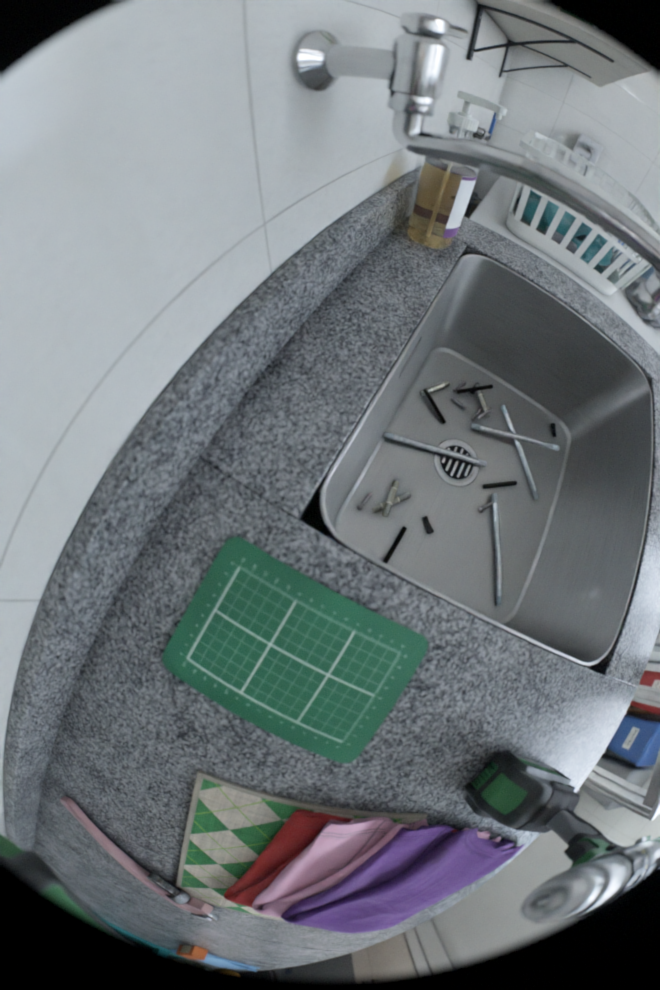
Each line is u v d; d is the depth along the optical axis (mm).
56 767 150
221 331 219
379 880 116
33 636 146
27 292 78
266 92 93
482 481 495
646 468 290
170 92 58
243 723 200
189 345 206
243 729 198
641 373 330
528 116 396
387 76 85
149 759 178
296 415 276
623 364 350
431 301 325
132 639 215
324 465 264
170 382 209
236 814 163
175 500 251
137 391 182
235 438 269
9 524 117
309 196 209
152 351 176
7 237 53
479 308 453
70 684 185
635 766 478
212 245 164
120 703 194
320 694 209
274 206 186
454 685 213
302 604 230
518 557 459
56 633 156
